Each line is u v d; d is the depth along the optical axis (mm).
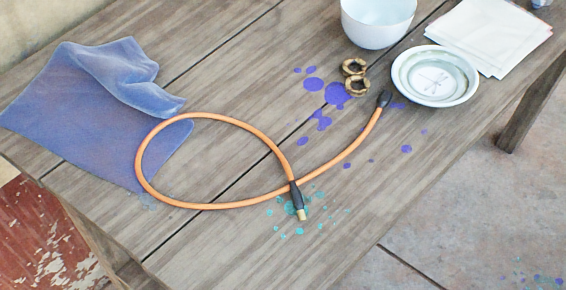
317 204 717
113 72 761
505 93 802
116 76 755
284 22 862
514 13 855
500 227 1555
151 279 1207
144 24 857
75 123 769
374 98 796
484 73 813
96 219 705
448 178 1626
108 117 773
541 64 828
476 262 1507
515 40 837
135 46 834
